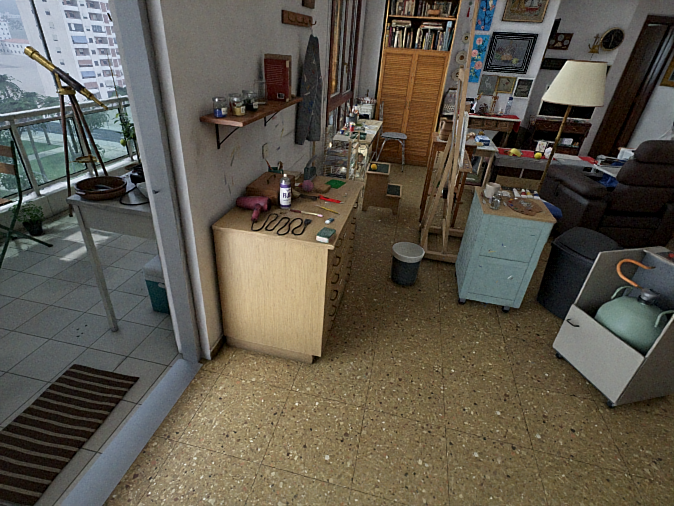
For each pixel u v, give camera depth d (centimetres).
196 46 150.8
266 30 211.9
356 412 187.4
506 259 243.4
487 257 245.3
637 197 322.1
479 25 509.6
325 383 201.8
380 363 216.8
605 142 653.8
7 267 276.8
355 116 484.7
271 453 166.7
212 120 159.5
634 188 317.2
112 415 178.4
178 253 173.6
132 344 218.0
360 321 248.0
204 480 155.4
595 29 529.5
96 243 314.0
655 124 593.9
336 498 152.4
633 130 621.1
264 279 191.4
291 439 172.9
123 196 190.1
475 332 246.0
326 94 361.9
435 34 525.1
